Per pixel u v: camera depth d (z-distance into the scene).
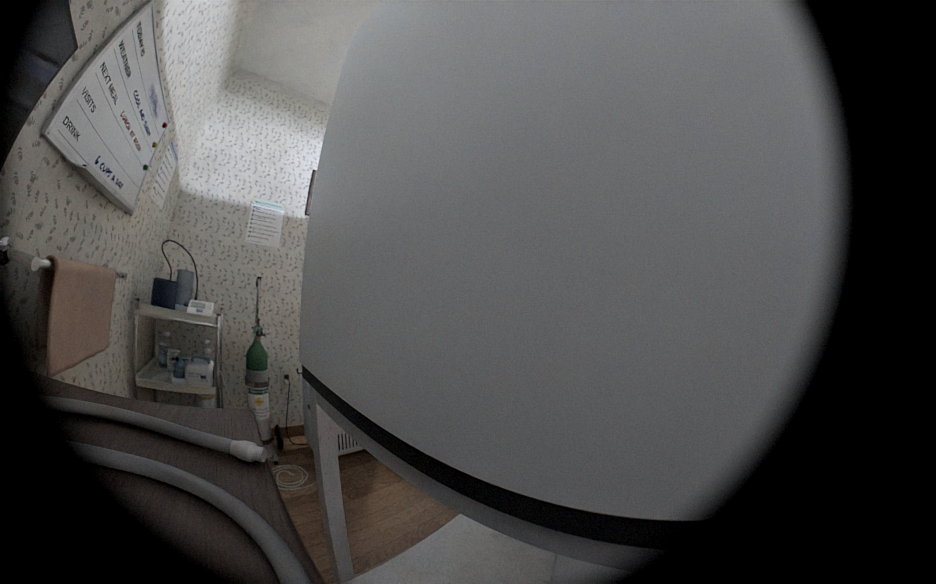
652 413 0.055
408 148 0.251
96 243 0.304
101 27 0.158
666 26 0.082
